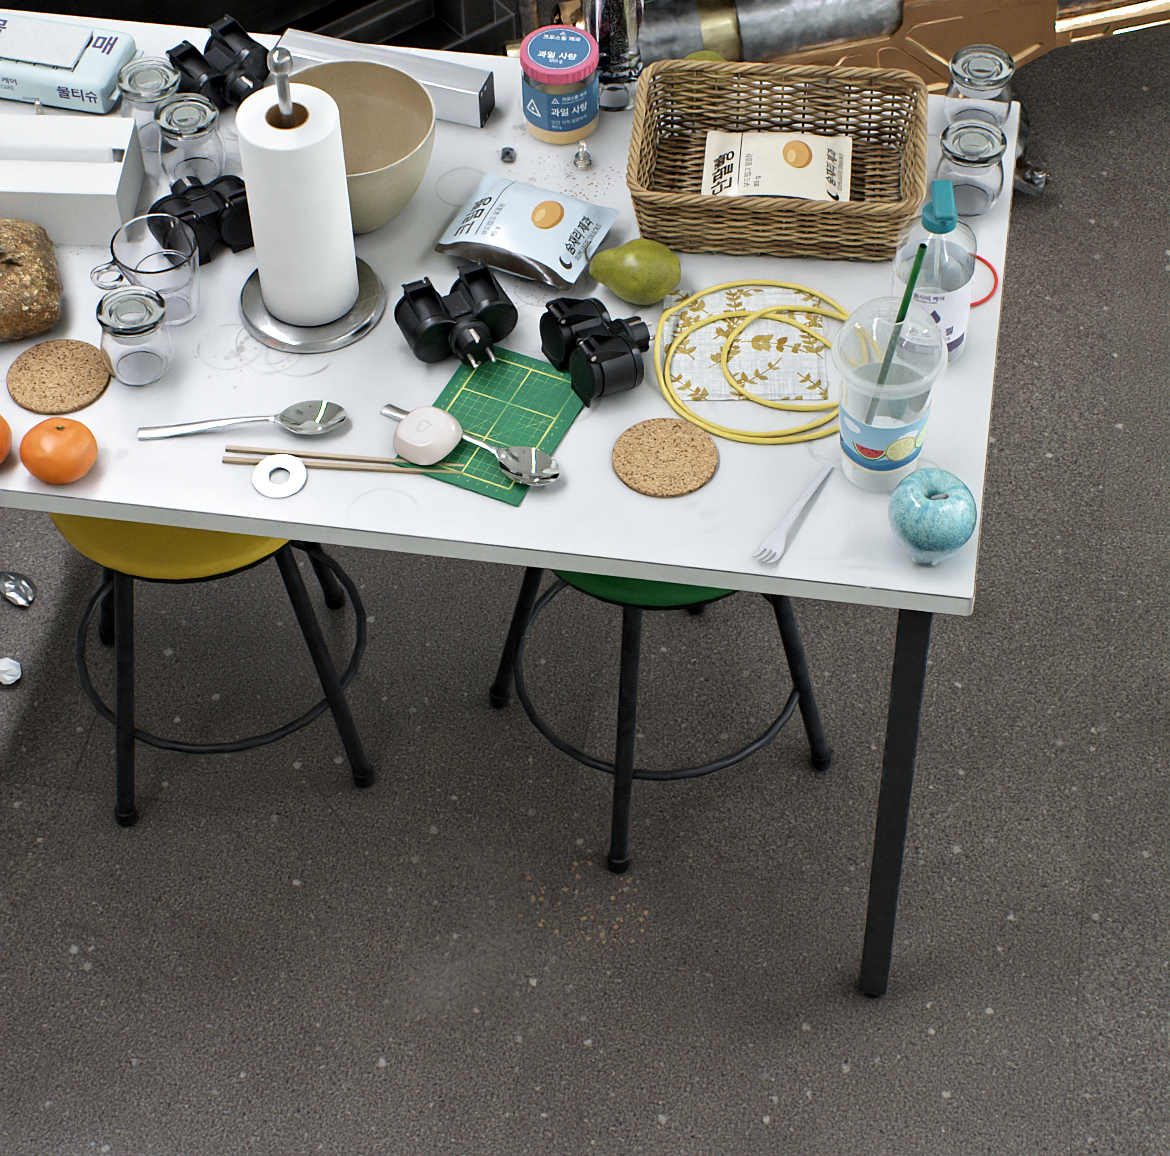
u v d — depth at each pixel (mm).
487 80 2820
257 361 2620
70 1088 2941
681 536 2459
